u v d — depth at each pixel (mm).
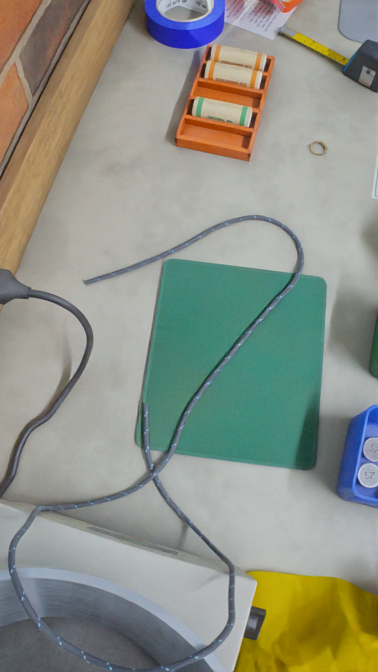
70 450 555
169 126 682
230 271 608
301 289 598
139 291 609
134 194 651
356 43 723
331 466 537
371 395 559
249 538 518
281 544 515
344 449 535
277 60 715
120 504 535
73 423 564
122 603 318
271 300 595
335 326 585
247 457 541
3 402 574
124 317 600
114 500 537
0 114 530
